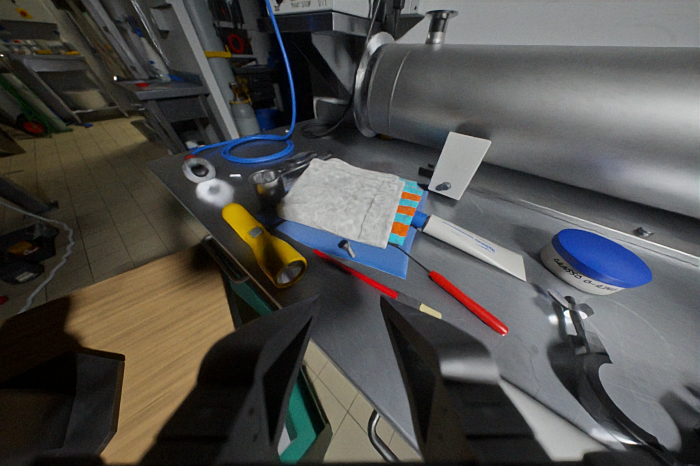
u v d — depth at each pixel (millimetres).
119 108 3494
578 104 200
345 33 379
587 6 280
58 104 3072
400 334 105
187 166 327
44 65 2604
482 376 57
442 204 325
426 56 275
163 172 377
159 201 1632
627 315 192
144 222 1435
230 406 50
